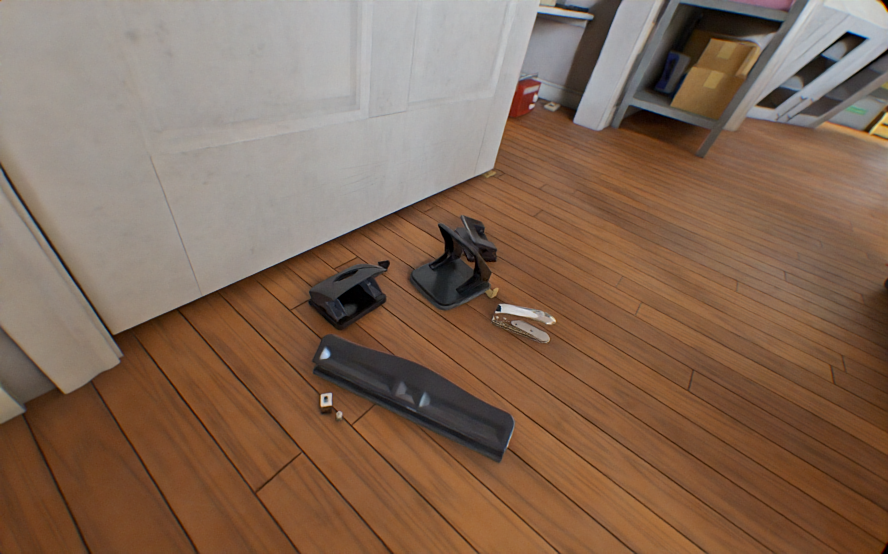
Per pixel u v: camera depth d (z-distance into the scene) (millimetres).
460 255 724
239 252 562
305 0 453
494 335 615
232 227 530
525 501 422
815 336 769
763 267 967
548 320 594
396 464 429
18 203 326
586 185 1200
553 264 809
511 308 621
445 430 462
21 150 329
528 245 852
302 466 410
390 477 417
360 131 629
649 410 551
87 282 422
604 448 490
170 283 500
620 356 627
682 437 524
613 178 1295
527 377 561
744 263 967
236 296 583
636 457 488
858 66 2387
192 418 429
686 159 1638
